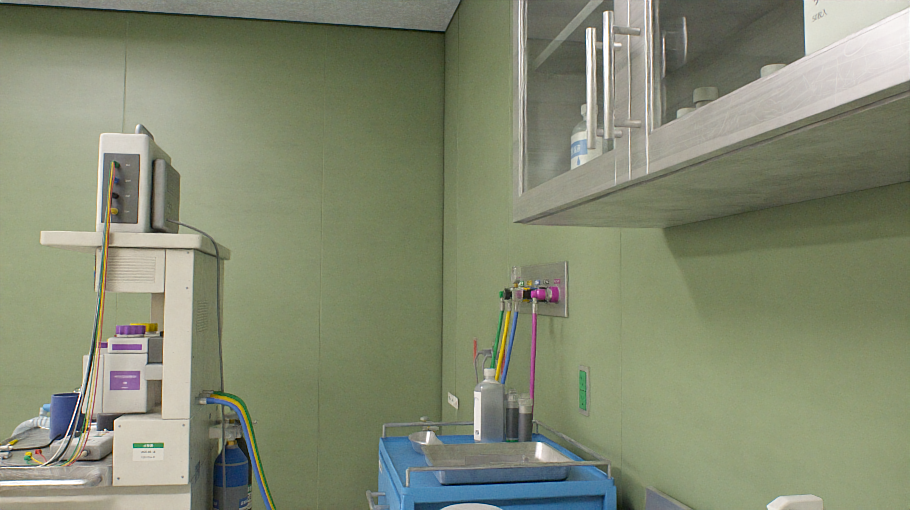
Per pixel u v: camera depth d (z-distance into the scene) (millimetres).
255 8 3789
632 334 1622
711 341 1297
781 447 1094
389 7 3770
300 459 3850
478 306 3151
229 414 2286
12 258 3651
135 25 3817
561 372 2082
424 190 4044
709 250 1310
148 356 1972
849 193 963
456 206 3687
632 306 1625
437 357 4008
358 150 3991
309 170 3938
